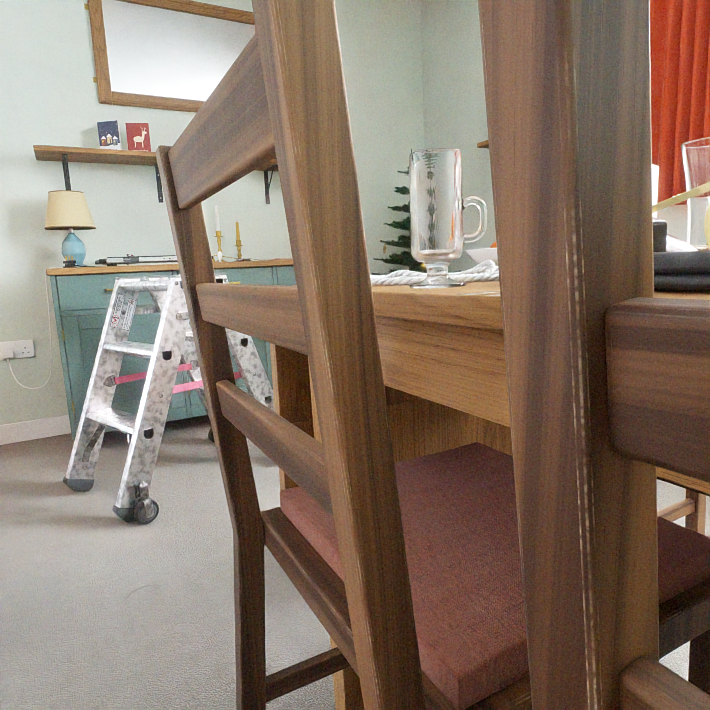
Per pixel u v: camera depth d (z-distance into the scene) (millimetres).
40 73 2436
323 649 1082
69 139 2522
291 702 953
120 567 1420
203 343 635
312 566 592
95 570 1411
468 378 507
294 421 873
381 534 325
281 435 440
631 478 162
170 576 1367
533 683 193
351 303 295
